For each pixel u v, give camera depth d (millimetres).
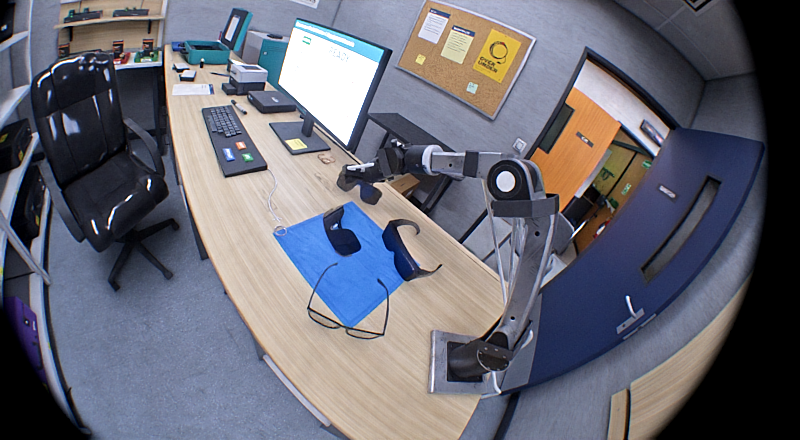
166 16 1126
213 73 1055
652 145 1420
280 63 1859
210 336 731
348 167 542
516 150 1525
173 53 1139
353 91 609
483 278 565
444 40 1692
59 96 305
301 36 753
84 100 464
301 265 423
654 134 1348
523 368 870
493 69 1503
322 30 667
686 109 512
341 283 423
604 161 2580
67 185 417
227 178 528
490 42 1464
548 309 1178
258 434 420
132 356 392
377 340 340
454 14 1579
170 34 1250
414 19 1822
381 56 528
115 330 422
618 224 983
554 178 2345
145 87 1313
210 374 572
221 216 431
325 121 710
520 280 246
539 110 1359
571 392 460
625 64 837
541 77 1297
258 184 562
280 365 245
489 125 1628
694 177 357
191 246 1072
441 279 520
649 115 1398
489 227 2565
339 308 374
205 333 729
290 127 859
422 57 1850
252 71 929
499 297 516
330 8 2279
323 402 214
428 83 1884
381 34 2071
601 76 1787
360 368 284
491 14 1405
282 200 552
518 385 761
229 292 311
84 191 483
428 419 216
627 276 628
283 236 464
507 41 1380
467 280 542
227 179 526
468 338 373
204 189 464
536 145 1413
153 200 717
